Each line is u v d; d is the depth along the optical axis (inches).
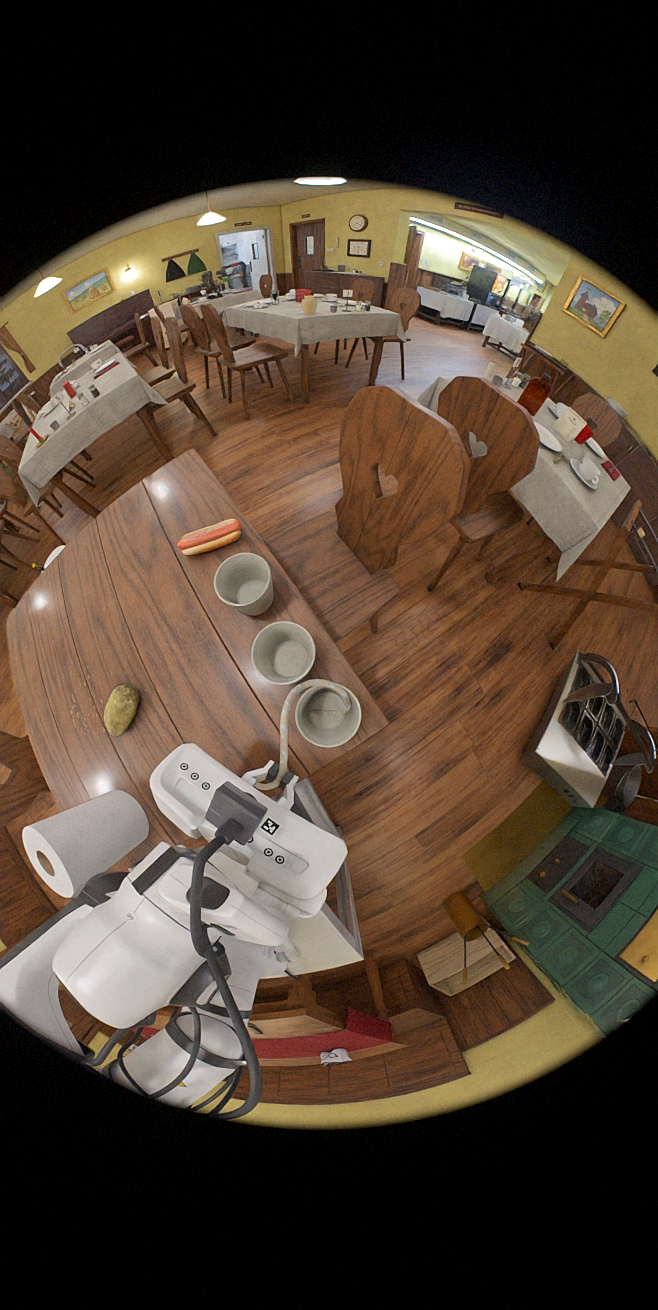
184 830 7.99
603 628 48.60
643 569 26.16
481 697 46.29
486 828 42.40
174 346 28.11
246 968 9.40
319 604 29.83
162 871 5.01
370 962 33.11
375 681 46.72
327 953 14.08
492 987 20.17
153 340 71.56
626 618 49.24
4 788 14.54
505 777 43.96
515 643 47.79
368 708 17.08
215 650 17.56
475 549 50.61
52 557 38.82
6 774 41.53
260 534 50.62
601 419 21.33
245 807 6.08
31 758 20.93
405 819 43.13
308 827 8.73
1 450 22.49
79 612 17.99
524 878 35.65
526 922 24.49
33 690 16.94
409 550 50.27
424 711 45.99
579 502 20.37
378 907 39.95
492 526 31.72
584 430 19.43
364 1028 11.27
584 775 35.66
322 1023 11.07
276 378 60.43
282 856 7.57
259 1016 11.73
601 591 50.17
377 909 39.86
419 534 19.74
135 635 17.70
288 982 35.04
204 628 17.77
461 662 47.22
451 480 13.86
